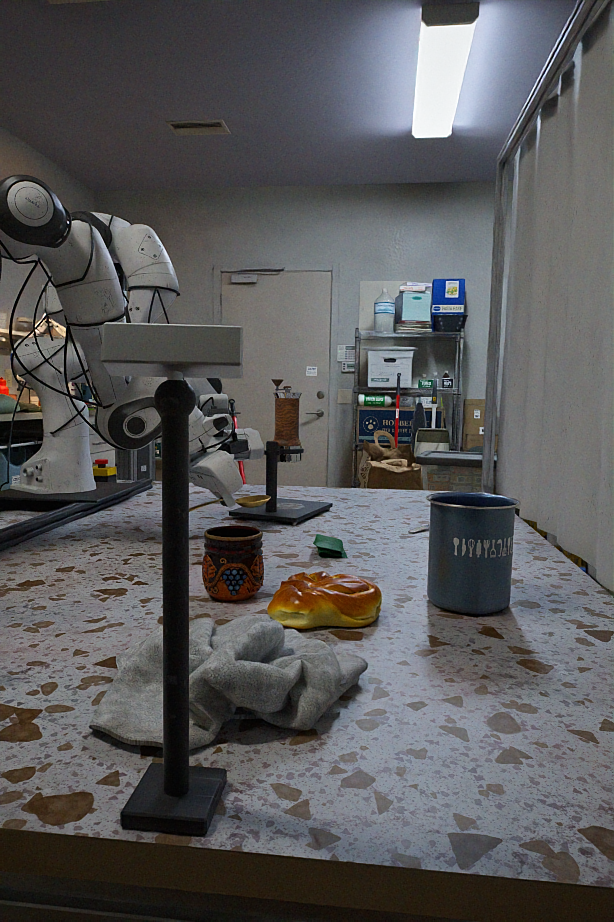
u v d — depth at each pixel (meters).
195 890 0.414
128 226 1.433
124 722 0.539
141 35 2.936
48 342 1.546
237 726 0.560
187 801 0.438
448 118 3.584
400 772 0.496
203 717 0.540
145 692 0.590
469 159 4.390
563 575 1.060
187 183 5.006
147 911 0.437
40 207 0.982
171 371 0.416
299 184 4.980
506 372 1.880
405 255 4.958
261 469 5.290
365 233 4.980
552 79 1.343
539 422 1.502
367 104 3.589
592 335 1.149
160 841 0.415
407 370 4.646
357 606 0.800
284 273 5.097
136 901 0.444
